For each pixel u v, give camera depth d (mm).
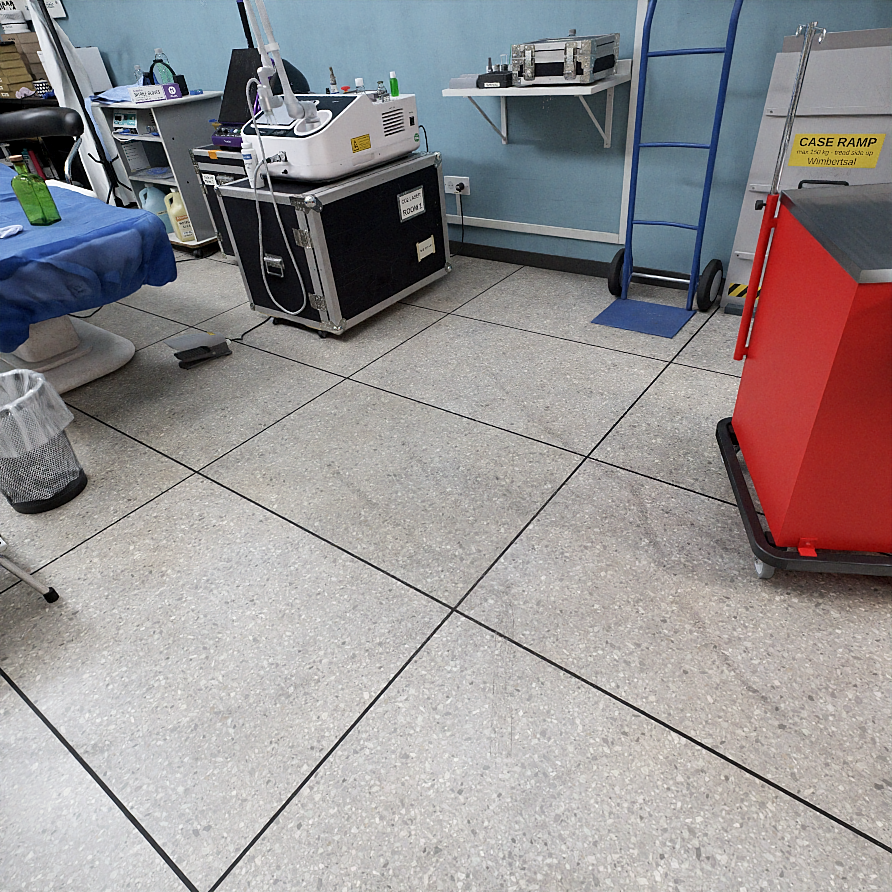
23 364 2472
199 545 1646
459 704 1208
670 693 1191
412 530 1620
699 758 1090
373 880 983
